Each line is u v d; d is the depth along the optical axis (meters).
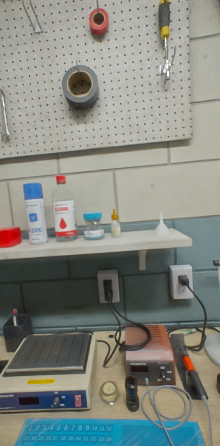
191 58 0.716
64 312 0.839
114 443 0.455
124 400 0.545
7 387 0.539
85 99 0.671
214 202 0.757
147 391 0.560
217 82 0.717
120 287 0.813
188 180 0.756
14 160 0.791
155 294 0.806
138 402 0.521
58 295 0.833
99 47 0.710
